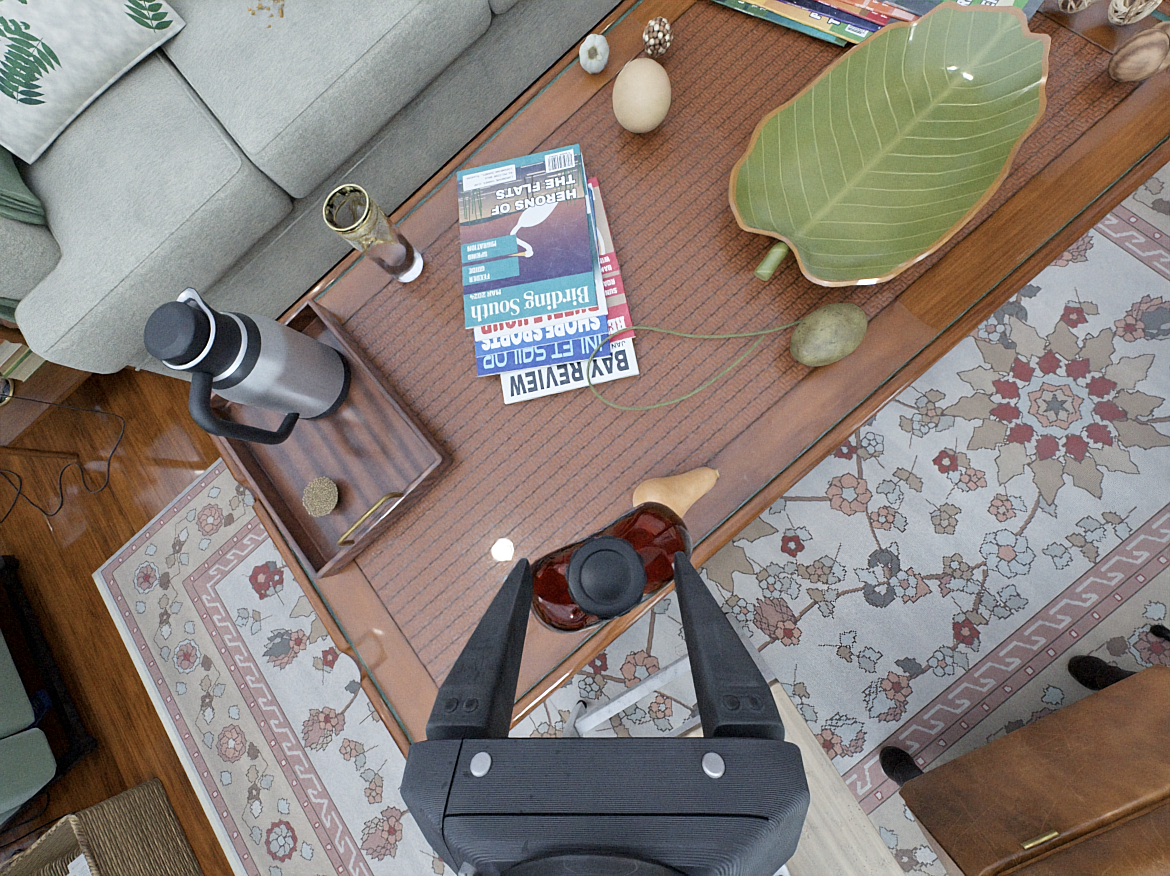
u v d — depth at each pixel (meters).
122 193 0.920
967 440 0.996
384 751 1.118
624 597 0.164
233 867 1.140
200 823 1.180
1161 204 1.001
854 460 1.031
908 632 0.959
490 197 0.684
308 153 0.952
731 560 1.044
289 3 0.915
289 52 0.904
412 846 1.071
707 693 0.136
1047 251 0.558
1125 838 0.564
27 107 0.897
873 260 0.566
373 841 1.089
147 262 0.919
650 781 0.109
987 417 0.996
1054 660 0.907
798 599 1.006
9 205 0.913
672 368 0.629
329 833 1.111
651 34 0.662
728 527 0.574
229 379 0.541
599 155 0.702
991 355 1.014
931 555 0.974
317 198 1.082
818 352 0.534
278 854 1.125
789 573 1.018
